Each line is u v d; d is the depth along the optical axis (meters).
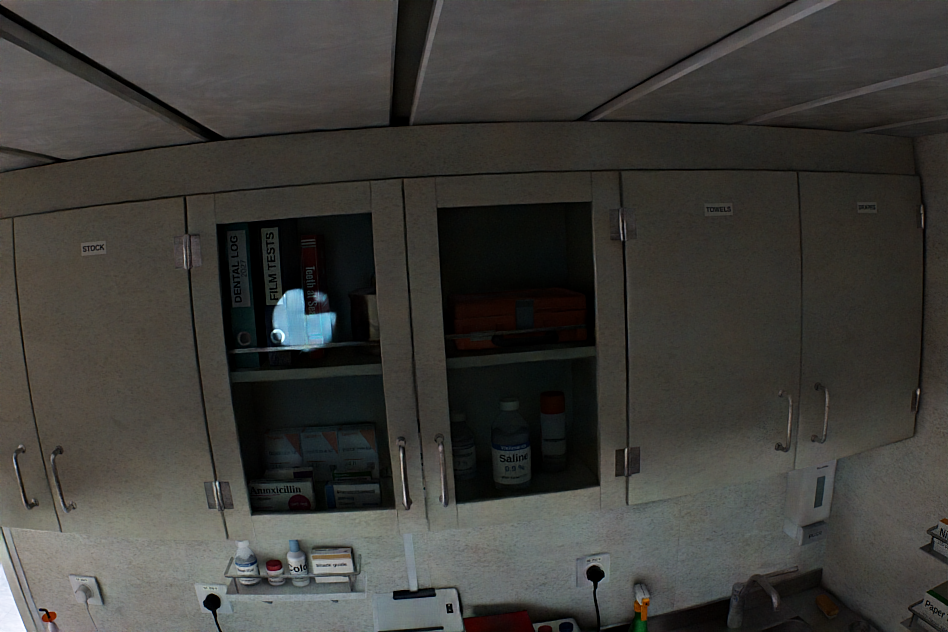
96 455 0.968
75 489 0.965
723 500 1.497
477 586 1.416
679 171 1.086
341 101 0.802
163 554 1.298
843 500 1.508
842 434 1.188
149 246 0.962
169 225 0.965
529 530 1.423
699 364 1.119
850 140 1.160
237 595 1.232
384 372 1.036
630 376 1.100
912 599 1.169
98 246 0.946
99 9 0.361
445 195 1.029
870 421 1.199
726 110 0.976
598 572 1.414
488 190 1.039
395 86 0.821
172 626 1.311
